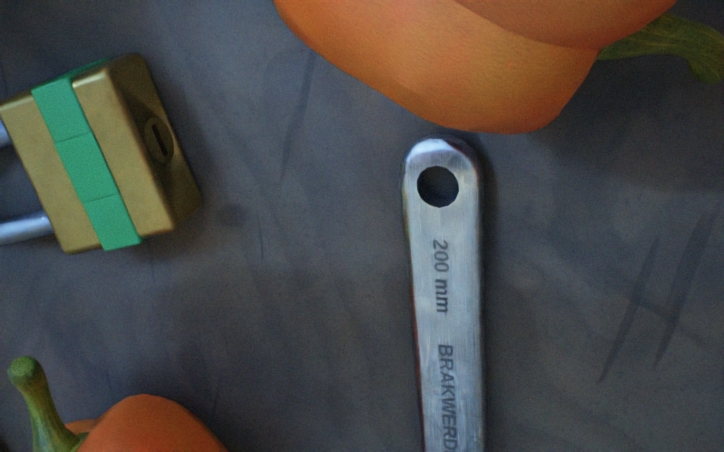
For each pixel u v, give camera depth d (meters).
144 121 0.273
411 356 0.297
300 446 0.325
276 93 0.273
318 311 0.300
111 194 0.277
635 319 0.269
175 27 0.274
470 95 0.186
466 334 0.277
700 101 0.239
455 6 0.179
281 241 0.293
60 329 0.336
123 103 0.266
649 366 0.274
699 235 0.253
